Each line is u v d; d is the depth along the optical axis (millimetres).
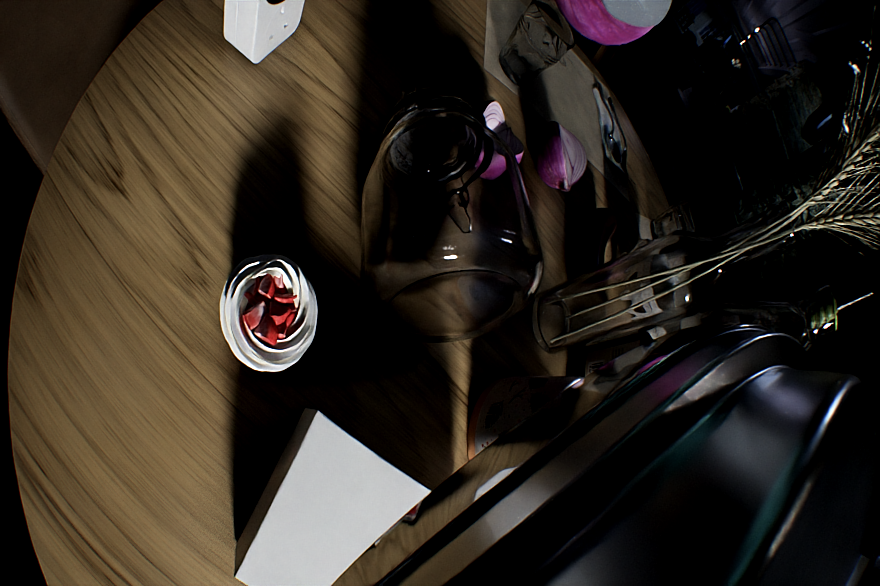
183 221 232
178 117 247
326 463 189
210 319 225
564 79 541
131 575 152
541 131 453
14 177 650
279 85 294
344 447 196
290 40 312
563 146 396
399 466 256
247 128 271
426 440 270
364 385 261
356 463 196
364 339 271
